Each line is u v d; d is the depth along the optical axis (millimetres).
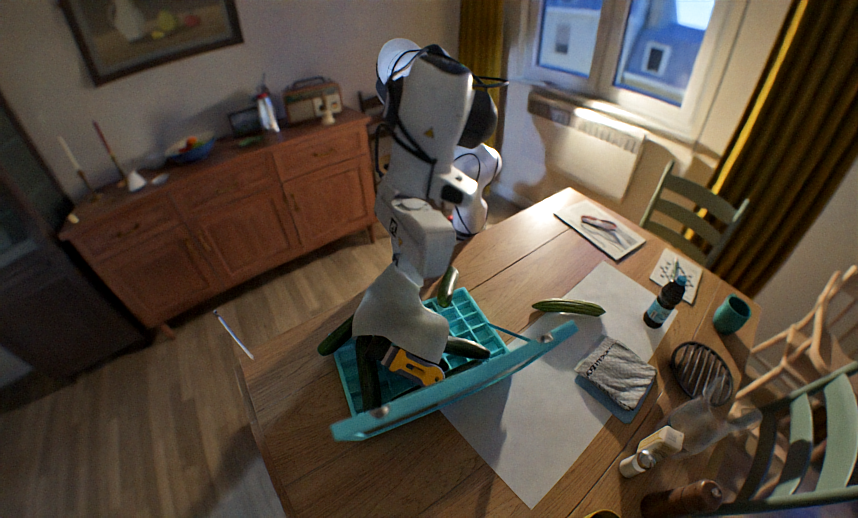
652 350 653
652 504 382
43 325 928
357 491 456
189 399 1233
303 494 444
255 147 1275
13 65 635
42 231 797
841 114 584
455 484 470
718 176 1085
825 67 583
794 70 664
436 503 446
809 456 397
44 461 844
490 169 892
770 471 903
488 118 445
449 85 332
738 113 993
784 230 898
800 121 728
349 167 1618
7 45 587
